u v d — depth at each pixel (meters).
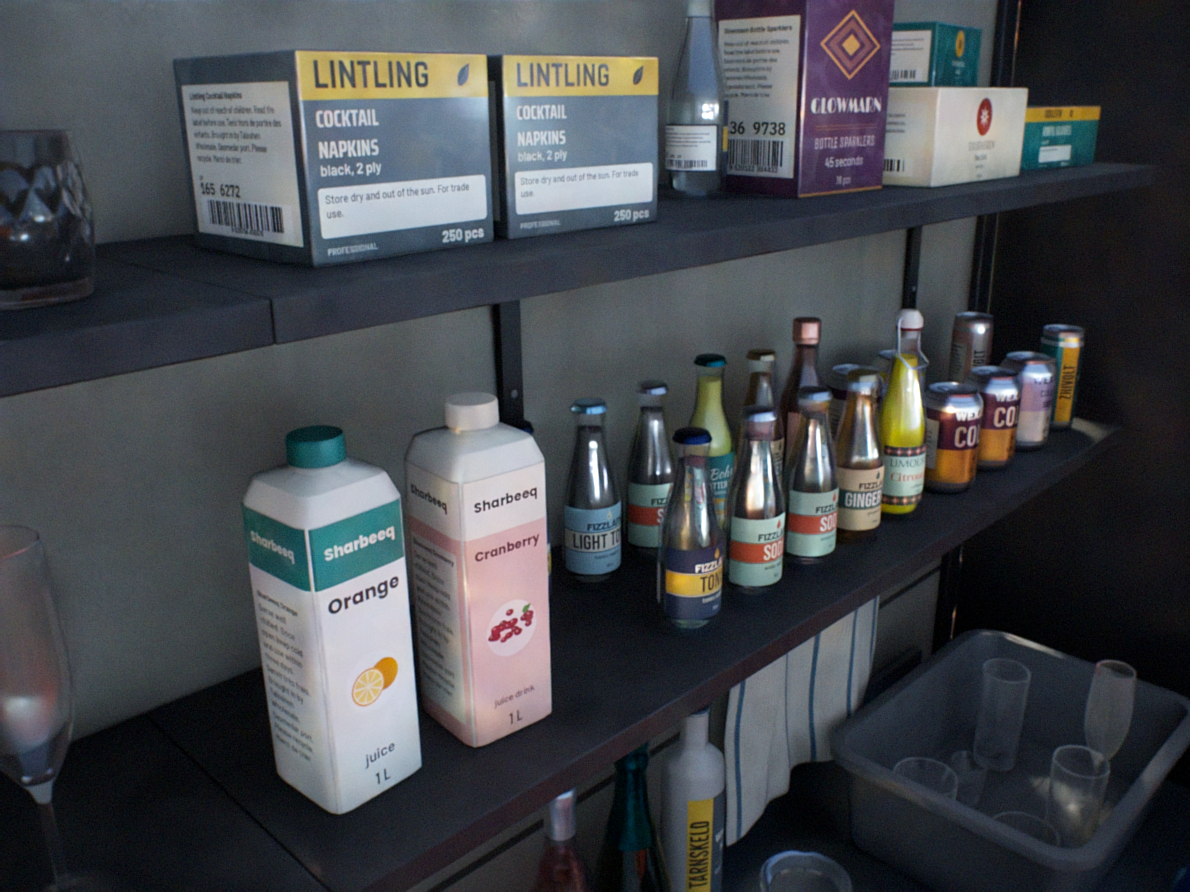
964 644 1.535
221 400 0.751
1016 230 1.553
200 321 0.447
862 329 1.367
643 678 0.798
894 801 1.258
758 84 0.883
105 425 0.695
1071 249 1.499
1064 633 1.643
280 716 0.659
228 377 0.751
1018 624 1.699
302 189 0.539
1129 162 1.413
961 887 1.226
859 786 1.292
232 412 0.759
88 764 0.698
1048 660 1.502
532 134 0.642
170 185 0.691
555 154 0.657
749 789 1.270
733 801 1.260
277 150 0.546
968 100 0.985
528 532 0.694
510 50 0.864
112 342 0.423
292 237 0.556
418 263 0.562
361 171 0.558
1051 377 1.254
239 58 0.549
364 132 0.554
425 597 0.714
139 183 0.676
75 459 0.686
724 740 1.233
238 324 0.460
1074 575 1.609
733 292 1.152
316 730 0.631
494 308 0.914
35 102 0.621
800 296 1.247
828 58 0.865
